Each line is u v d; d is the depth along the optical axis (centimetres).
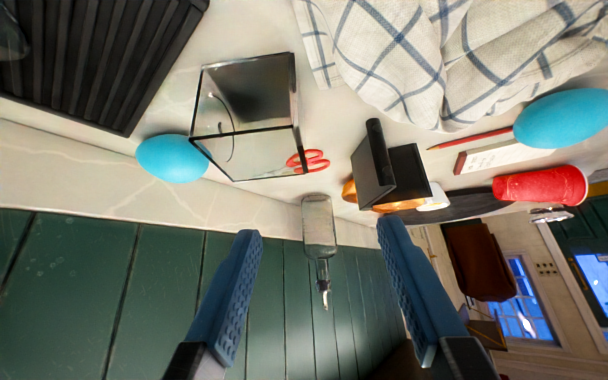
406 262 8.2
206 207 36.4
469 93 13.2
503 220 394.5
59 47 15.1
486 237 233.2
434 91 12.6
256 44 16.5
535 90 16.5
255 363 35.9
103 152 27.6
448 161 37.3
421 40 10.8
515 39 10.7
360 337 62.7
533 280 351.0
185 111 22.6
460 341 5.8
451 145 30.9
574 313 318.1
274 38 16.2
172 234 31.7
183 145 23.7
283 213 51.1
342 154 32.9
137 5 13.4
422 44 10.9
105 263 25.2
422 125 14.8
